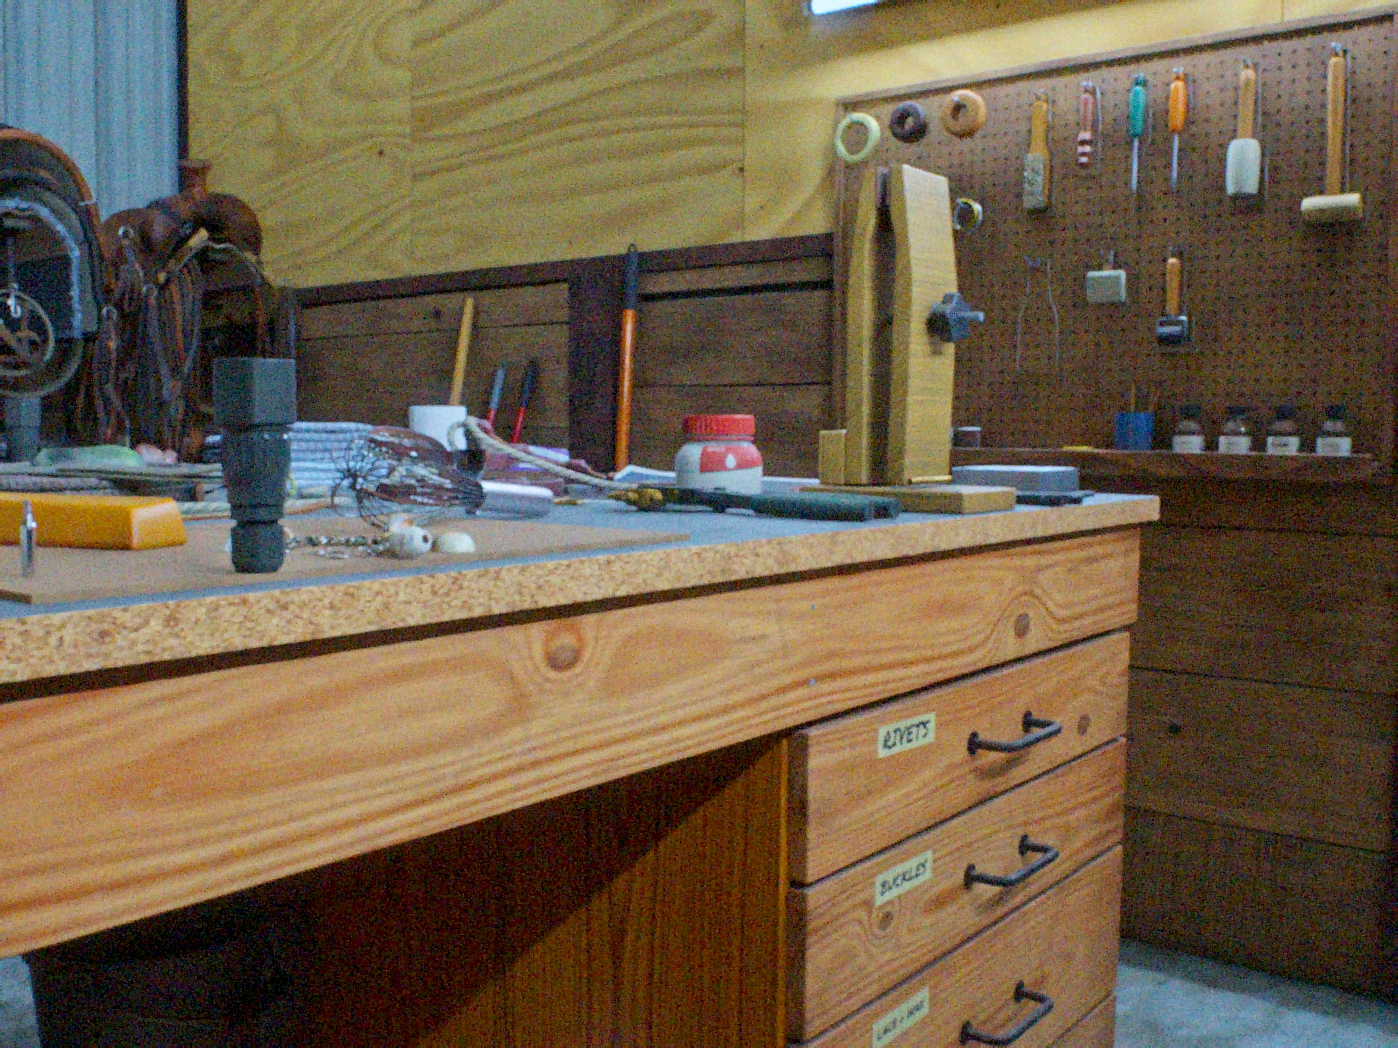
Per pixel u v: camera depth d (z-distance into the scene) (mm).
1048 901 1309
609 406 3432
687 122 3239
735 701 884
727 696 876
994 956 1218
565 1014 1119
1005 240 2703
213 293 4347
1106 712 1402
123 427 4501
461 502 970
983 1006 1206
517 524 929
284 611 590
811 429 3063
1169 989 2413
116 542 719
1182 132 2467
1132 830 2638
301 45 4191
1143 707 2611
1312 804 2419
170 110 4633
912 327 1149
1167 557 2564
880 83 2899
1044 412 2671
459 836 1192
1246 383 2422
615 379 3425
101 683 540
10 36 4218
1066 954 1353
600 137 3418
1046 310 2656
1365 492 2335
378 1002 1281
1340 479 2253
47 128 4303
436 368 3864
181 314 3843
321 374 4212
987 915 1202
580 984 1106
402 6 3877
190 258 4086
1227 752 2511
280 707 608
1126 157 2541
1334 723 2388
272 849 609
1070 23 2623
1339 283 2312
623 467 3339
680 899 1032
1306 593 2408
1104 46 2583
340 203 4106
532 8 3545
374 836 654
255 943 1262
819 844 974
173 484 1146
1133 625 2614
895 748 1053
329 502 1155
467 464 1074
